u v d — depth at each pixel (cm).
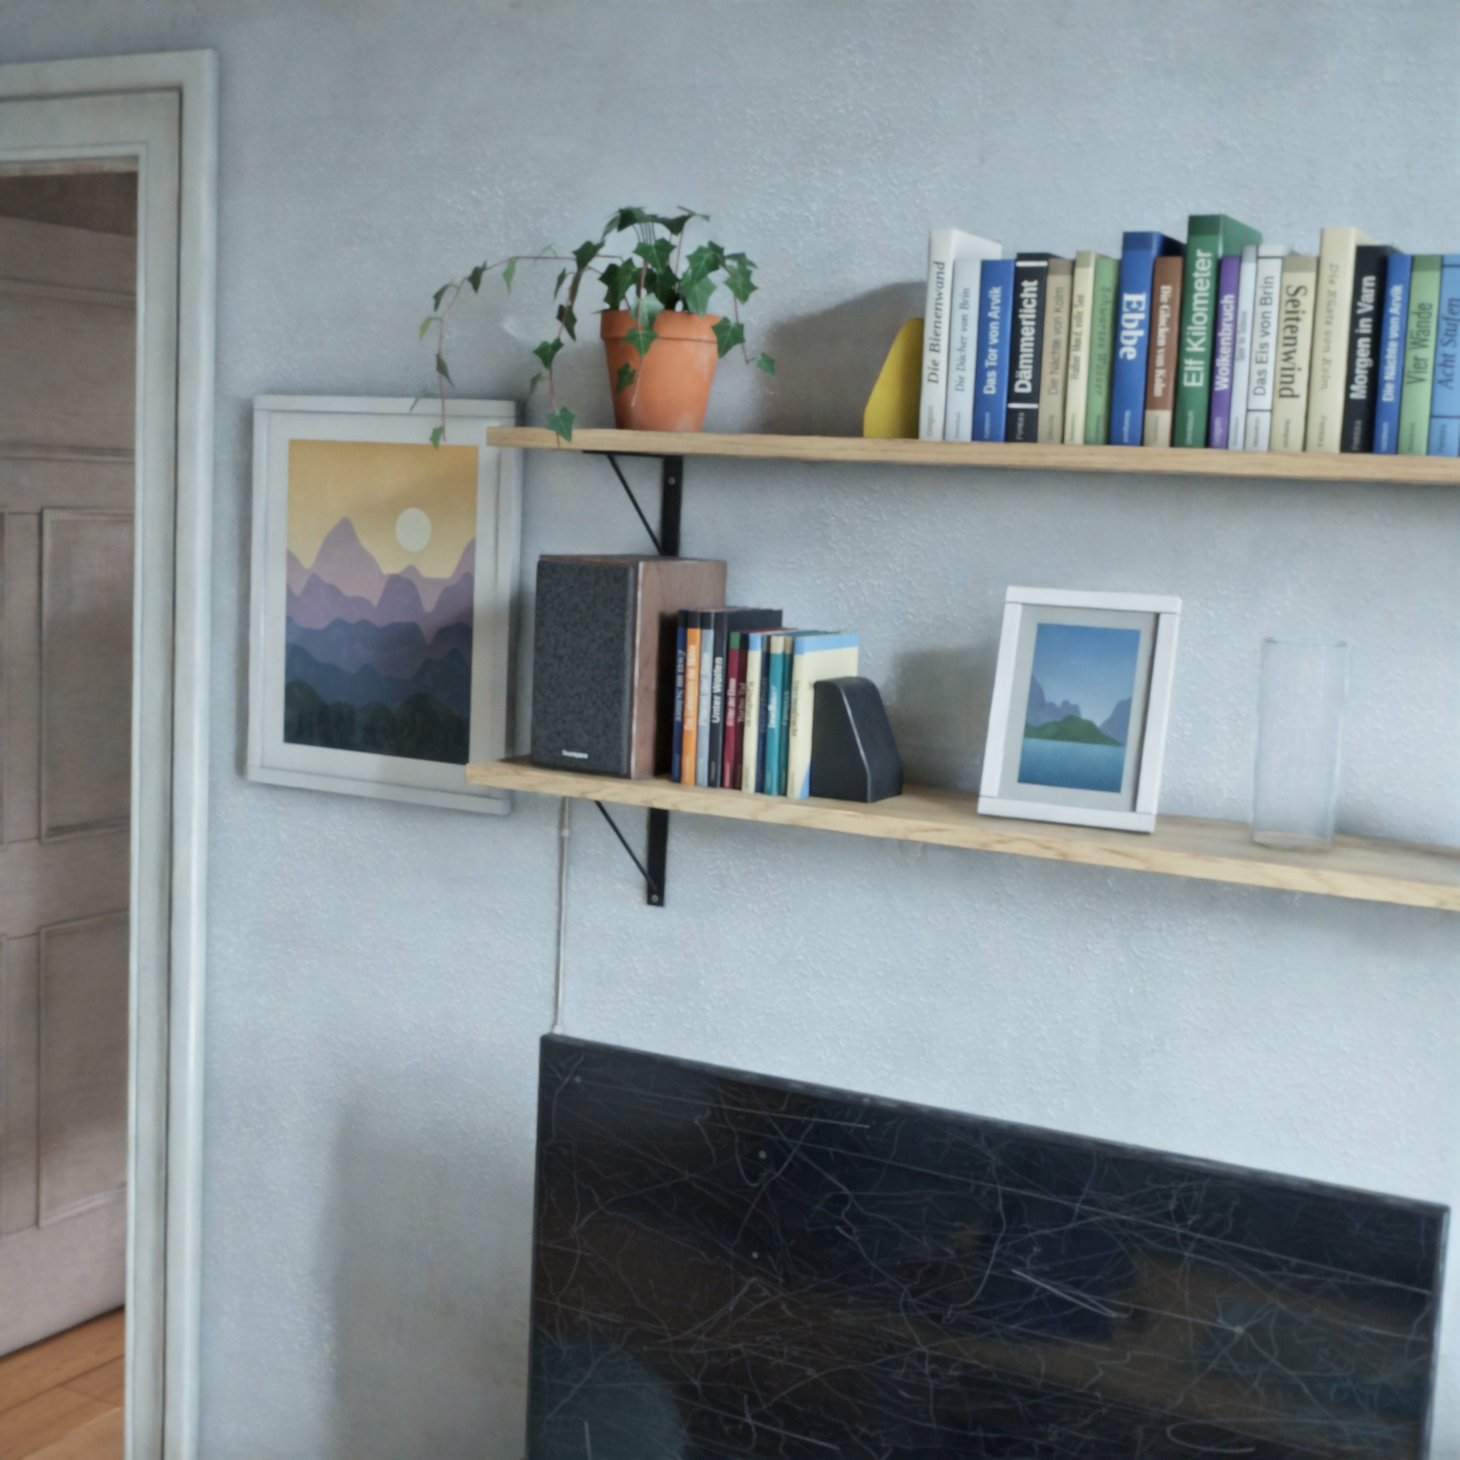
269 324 276.2
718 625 226.1
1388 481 202.0
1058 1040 232.1
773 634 225.7
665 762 235.9
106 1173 412.1
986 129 227.4
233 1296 293.4
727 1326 221.8
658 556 244.6
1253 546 217.5
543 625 234.0
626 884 257.1
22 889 386.6
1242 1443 196.2
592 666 230.8
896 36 231.5
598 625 230.0
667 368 230.6
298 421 273.1
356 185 267.7
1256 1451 195.6
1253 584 217.8
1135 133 219.8
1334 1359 191.4
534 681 235.3
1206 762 221.7
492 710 262.4
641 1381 227.6
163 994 292.8
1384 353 190.8
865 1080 243.9
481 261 259.7
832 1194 214.6
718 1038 252.8
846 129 235.2
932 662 235.6
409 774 269.3
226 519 282.4
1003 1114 236.0
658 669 232.8
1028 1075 234.2
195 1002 289.8
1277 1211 192.8
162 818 290.3
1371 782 213.8
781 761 223.7
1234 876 196.9
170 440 283.9
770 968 248.6
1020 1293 205.6
